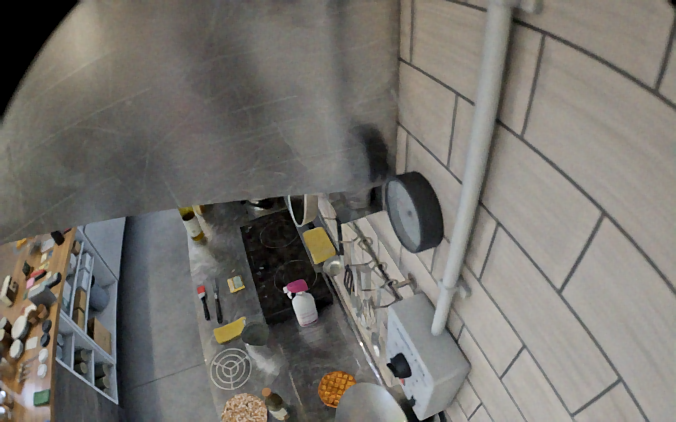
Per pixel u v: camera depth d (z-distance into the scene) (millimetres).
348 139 478
